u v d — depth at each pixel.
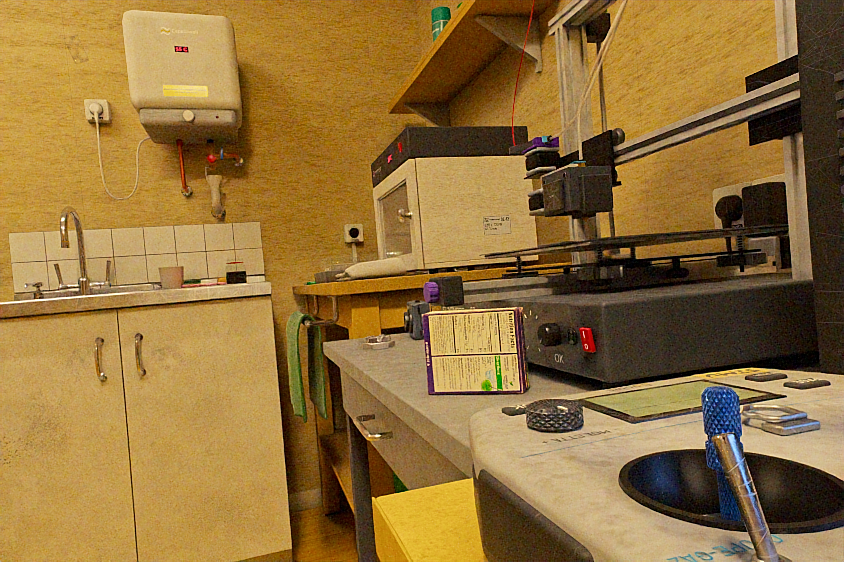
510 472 0.171
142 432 1.517
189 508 1.549
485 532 0.185
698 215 0.979
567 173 0.668
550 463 0.170
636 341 0.433
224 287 1.560
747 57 0.866
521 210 1.309
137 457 1.513
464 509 0.252
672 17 1.001
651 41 1.054
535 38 1.414
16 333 1.438
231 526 1.579
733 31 0.886
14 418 1.435
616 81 1.156
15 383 1.436
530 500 0.157
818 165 0.304
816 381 0.239
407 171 1.249
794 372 0.267
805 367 0.488
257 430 1.601
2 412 1.428
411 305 0.942
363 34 2.246
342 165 2.215
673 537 0.121
